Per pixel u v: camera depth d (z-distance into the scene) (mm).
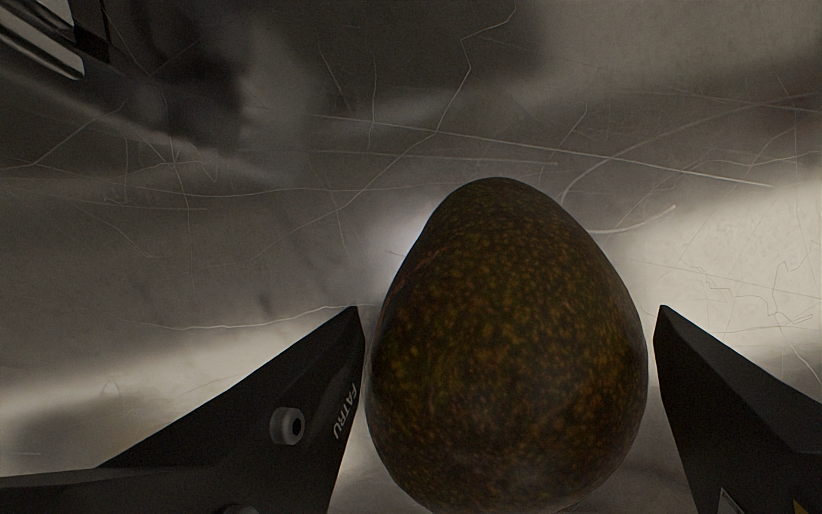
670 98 172
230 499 77
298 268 169
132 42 149
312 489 102
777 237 189
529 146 170
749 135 178
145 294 164
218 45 151
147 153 155
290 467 93
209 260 164
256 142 158
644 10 164
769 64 173
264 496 85
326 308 173
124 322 165
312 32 153
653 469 206
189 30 149
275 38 152
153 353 169
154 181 157
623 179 176
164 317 167
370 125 161
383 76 158
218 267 165
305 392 96
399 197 168
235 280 167
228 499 76
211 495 72
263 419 83
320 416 102
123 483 57
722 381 95
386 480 191
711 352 104
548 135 169
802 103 178
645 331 191
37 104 150
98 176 155
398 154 165
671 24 166
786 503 81
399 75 159
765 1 168
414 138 164
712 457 103
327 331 108
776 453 82
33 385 167
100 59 149
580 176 174
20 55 148
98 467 72
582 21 162
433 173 167
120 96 151
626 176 176
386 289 174
